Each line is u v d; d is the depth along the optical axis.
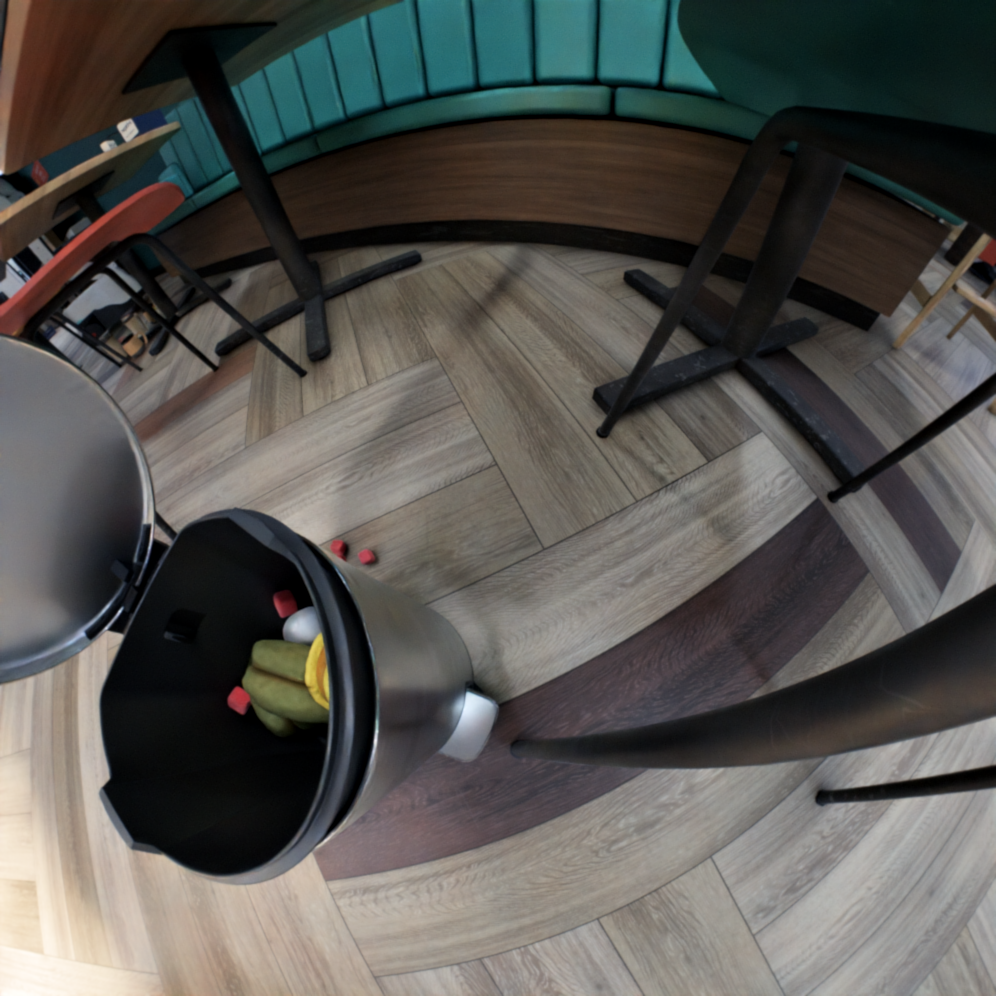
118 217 0.217
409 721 0.164
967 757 0.174
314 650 0.190
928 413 0.480
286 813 0.140
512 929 0.206
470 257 0.873
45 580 0.098
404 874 0.246
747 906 0.179
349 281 0.828
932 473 0.407
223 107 0.318
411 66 0.615
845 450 0.417
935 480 0.399
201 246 1.111
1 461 0.070
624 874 0.231
